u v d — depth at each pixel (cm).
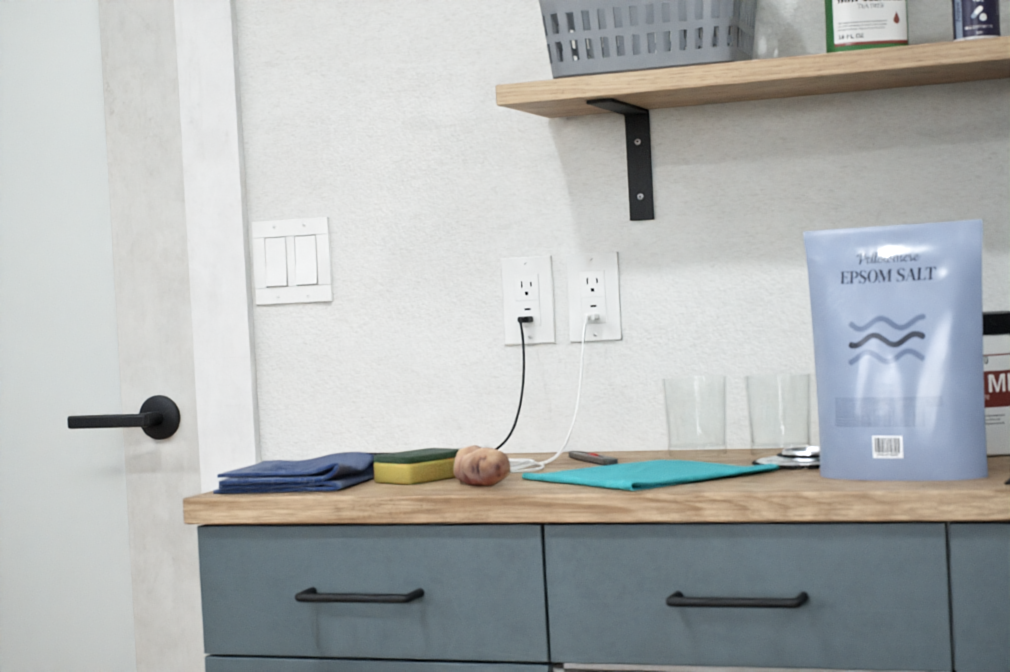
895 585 169.6
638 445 223.4
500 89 206.6
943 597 168.1
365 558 188.7
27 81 254.0
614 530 179.0
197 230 241.9
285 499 190.6
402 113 232.6
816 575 172.1
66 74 251.7
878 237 179.9
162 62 244.6
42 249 254.3
